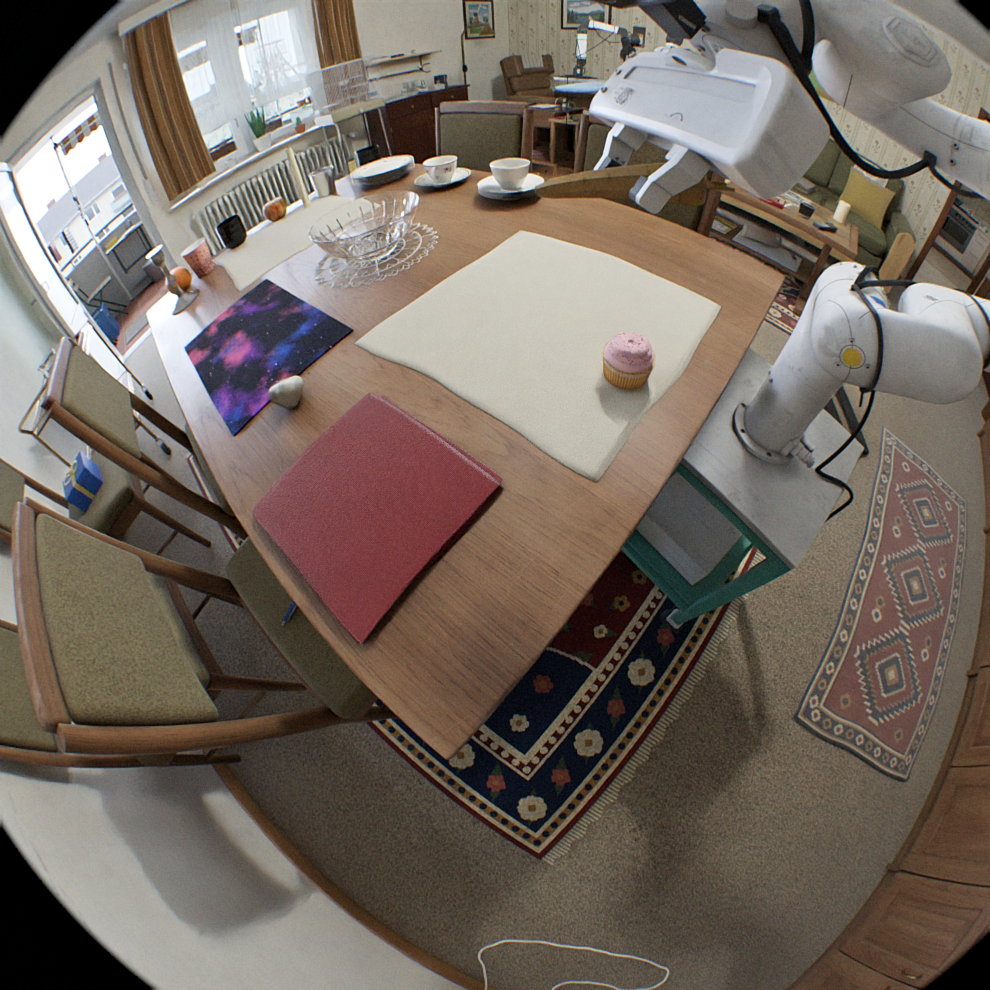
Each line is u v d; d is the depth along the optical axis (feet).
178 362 1.683
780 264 5.388
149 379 5.343
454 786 2.686
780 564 1.603
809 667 3.081
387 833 2.419
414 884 2.154
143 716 0.652
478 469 1.246
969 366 0.644
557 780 2.727
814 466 1.761
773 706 2.938
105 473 2.439
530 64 7.321
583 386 1.452
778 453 1.760
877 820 2.032
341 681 1.764
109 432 1.335
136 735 0.565
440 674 0.985
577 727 2.958
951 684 2.636
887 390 0.941
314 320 1.707
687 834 2.402
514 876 2.259
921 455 4.282
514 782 2.719
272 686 2.532
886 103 0.321
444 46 6.658
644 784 2.691
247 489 1.260
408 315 1.683
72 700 0.399
